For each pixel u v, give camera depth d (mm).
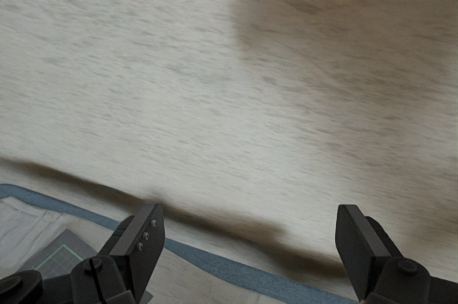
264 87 265
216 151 353
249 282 416
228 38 242
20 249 429
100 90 339
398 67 216
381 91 234
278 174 348
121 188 507
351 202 343
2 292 78
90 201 597
